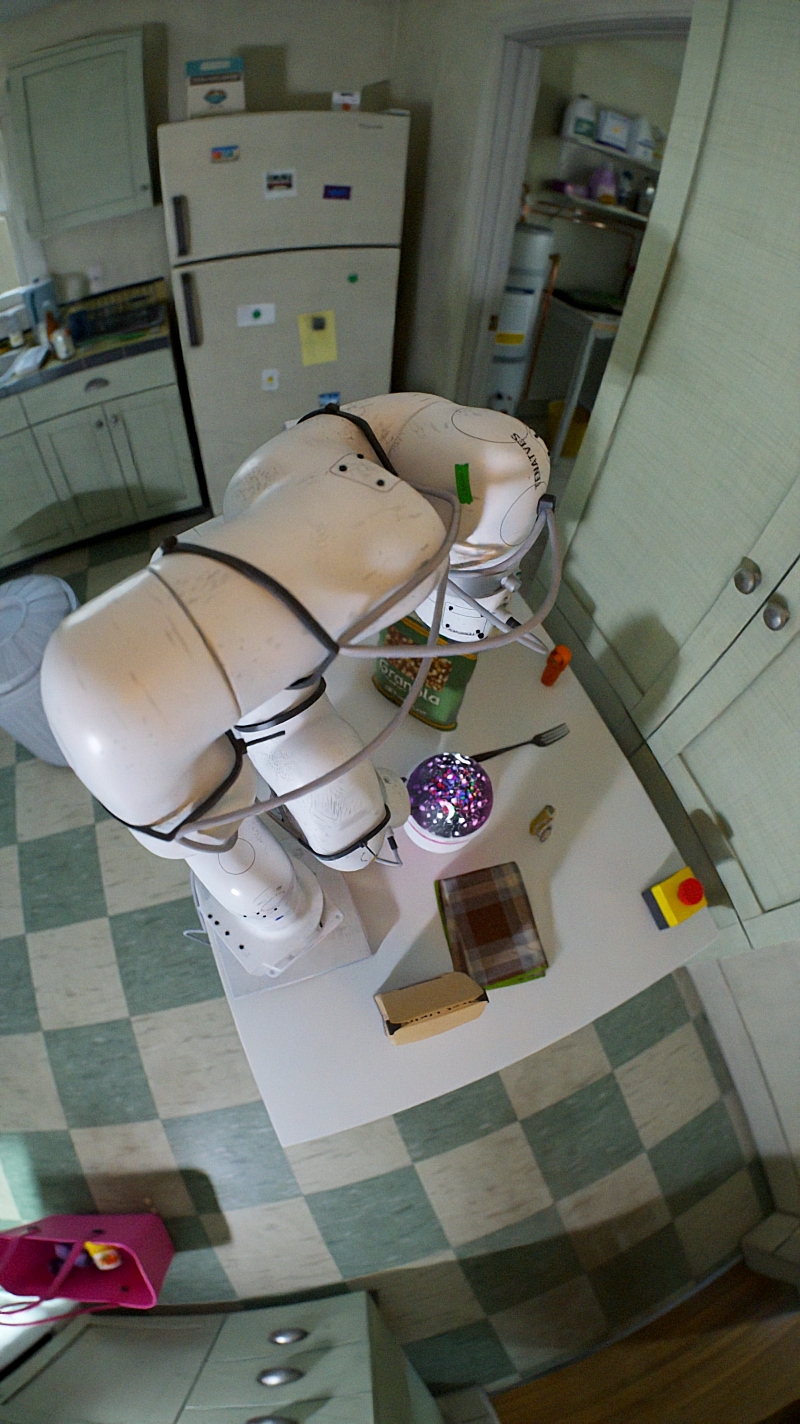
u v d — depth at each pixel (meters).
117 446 1.712
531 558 2.181
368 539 0.209
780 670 0.553
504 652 0.924
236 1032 1.171
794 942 0.894
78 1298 0.476
